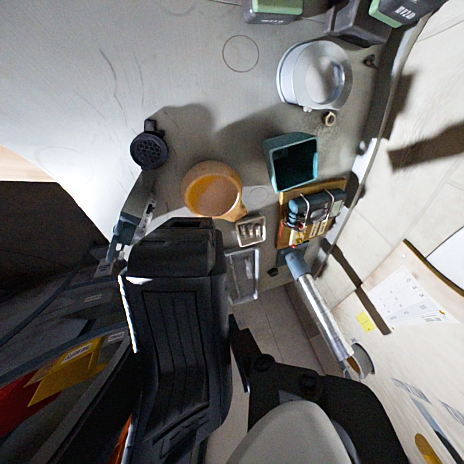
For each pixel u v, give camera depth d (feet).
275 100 0.910
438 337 0.869
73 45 0.492
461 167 0.695
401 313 1.094
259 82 0.821
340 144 1.272
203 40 0.610
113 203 0.926
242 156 1.066
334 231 1.950
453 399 0.911
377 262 1.436
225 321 0.238
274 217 1.543
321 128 1.126
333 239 1.993
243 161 1.090
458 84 0.660
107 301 2.961
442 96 0.710
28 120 0.564
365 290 1.546
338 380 0.167
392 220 1.234
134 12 0.487
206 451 2.193
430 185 0.876
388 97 0.963
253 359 0.202
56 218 3.257
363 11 0.557
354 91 1.014
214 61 0.688
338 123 1.143
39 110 0.555
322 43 0.635
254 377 0.170
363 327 1.570
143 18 0.499
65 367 2.259
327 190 1.490
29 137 0.591
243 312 4.070
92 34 0.488
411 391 1.116
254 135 1.005
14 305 3.712
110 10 0.474
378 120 1.108
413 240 1.048
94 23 0.479
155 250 0.216
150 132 0.766
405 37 0.752
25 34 0.472
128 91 0.625
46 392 2.144
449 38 0.673
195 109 0.803
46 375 2.113
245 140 1.006
